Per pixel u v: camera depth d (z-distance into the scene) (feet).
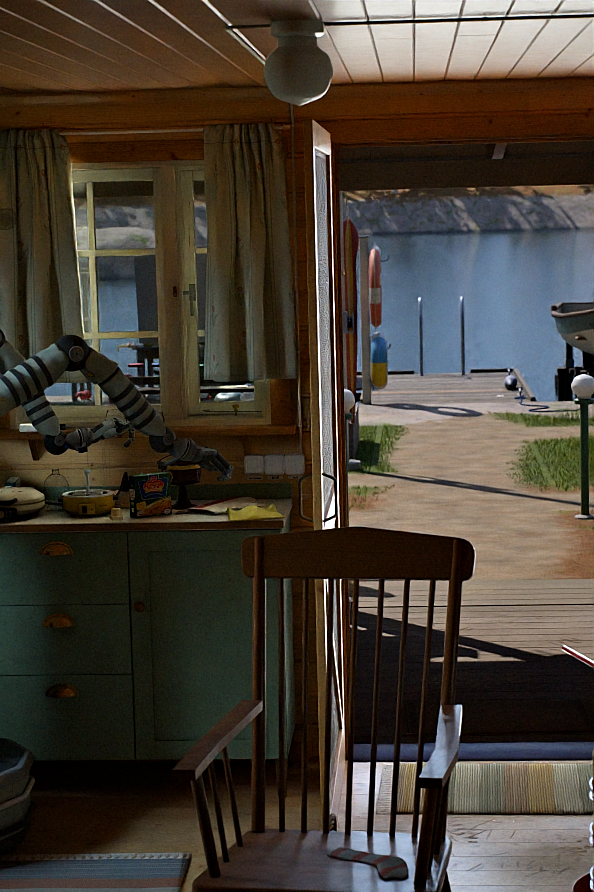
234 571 19.696
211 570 19.709
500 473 43.329
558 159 28.056
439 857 13.917
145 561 19.711
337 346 20.780
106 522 19.668
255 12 12.564
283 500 20.824
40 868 18.009
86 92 20.494
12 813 18.282
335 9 12.505
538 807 19.423
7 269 20.473
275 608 19.691
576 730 22.188
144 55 15.833
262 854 14.059
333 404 20.462
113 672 19.871
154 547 19.688
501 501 39.305
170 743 19.928
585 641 26.713
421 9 12.639
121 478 21.098
